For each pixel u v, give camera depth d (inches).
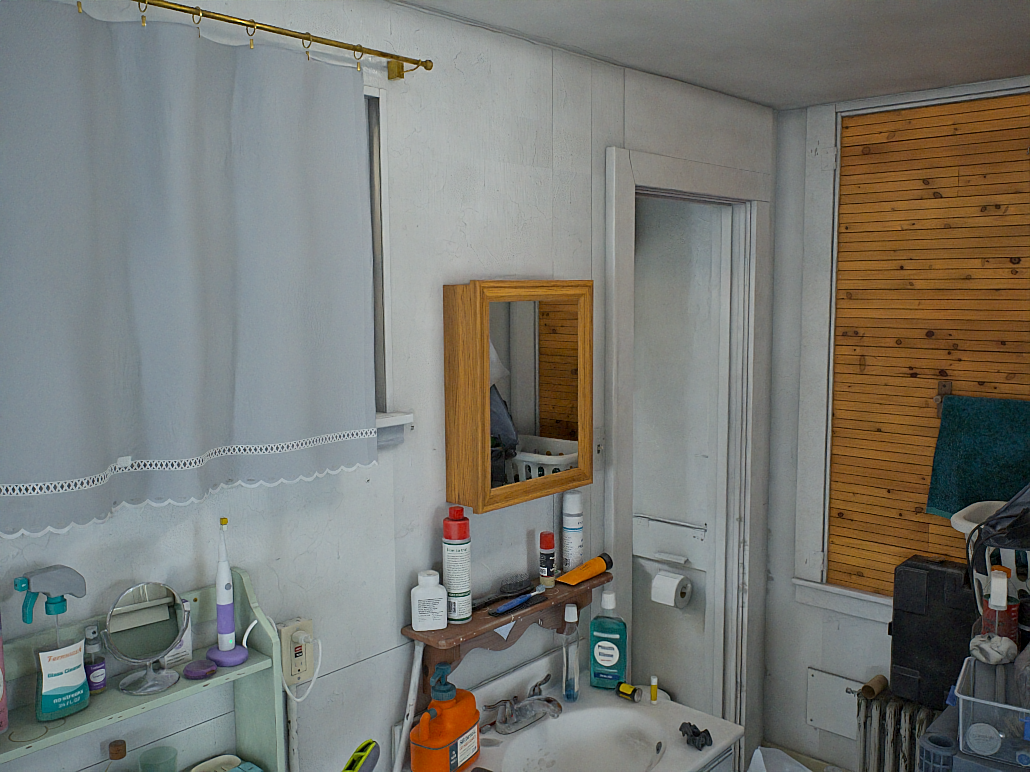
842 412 118.54
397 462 75.82
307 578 69.89
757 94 109.51
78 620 57.19
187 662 61.16
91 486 52.76
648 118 98.28
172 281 56.18
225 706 65.38
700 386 128.40
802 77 100.55
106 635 57.97
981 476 105.19
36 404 50.55
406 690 78.37
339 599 72.32
